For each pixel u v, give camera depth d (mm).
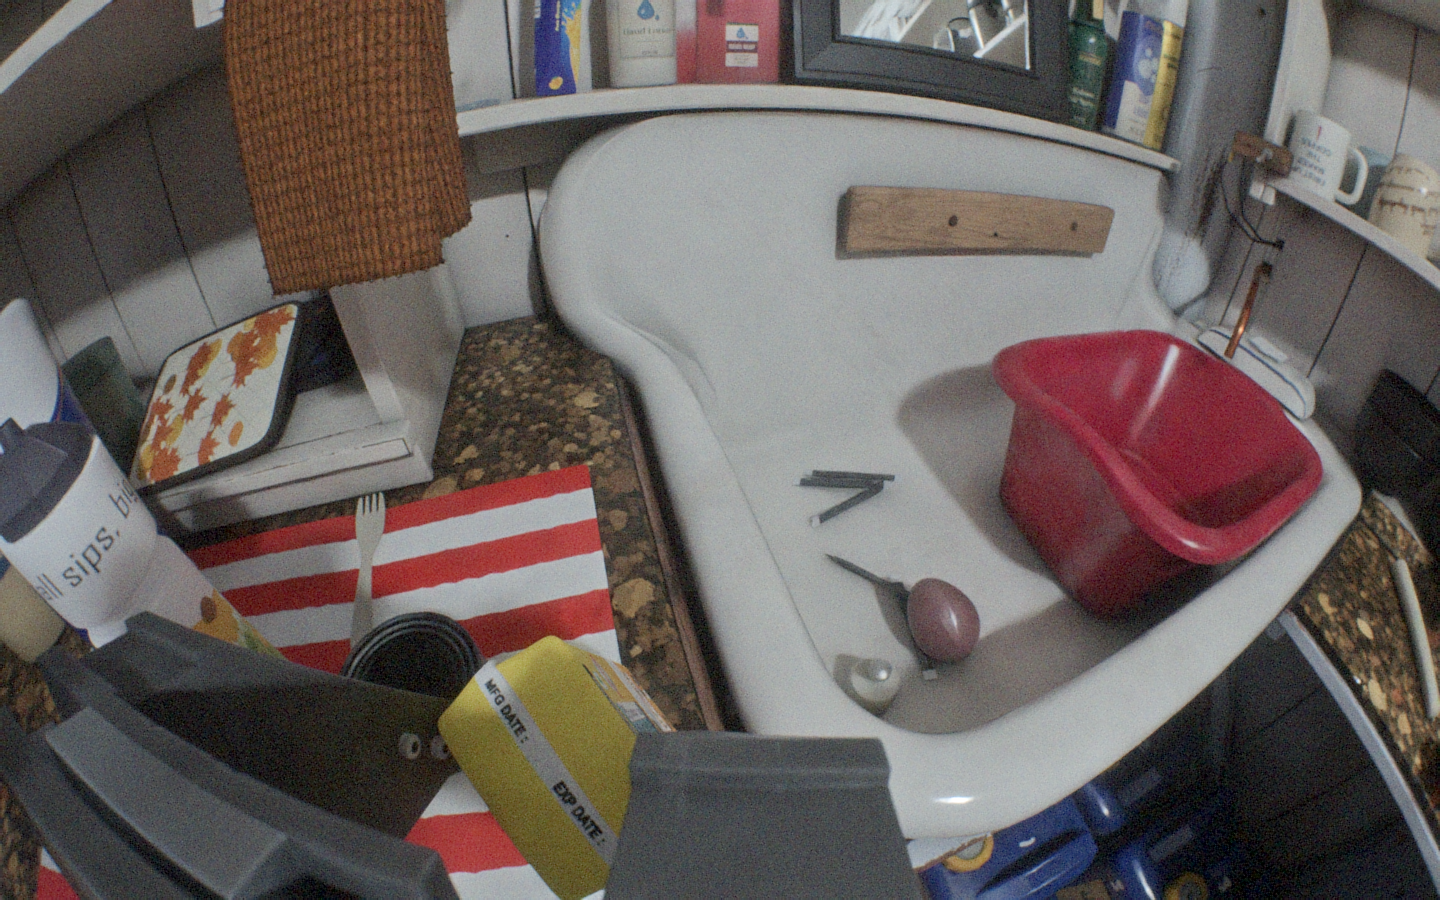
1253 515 309
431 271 440
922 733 236
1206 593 280
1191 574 384
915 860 213
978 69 439
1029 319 660
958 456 628
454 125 201
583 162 400
